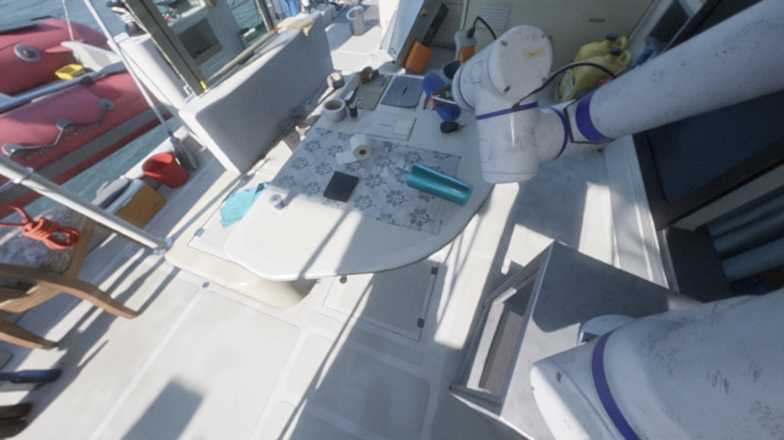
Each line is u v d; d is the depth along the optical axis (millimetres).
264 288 1049
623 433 259
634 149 1523
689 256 1169
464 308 1302
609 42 1754
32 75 2045
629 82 323
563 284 635
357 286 1398
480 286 1359
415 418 1072
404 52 2406
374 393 1128
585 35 1987
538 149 414
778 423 159
